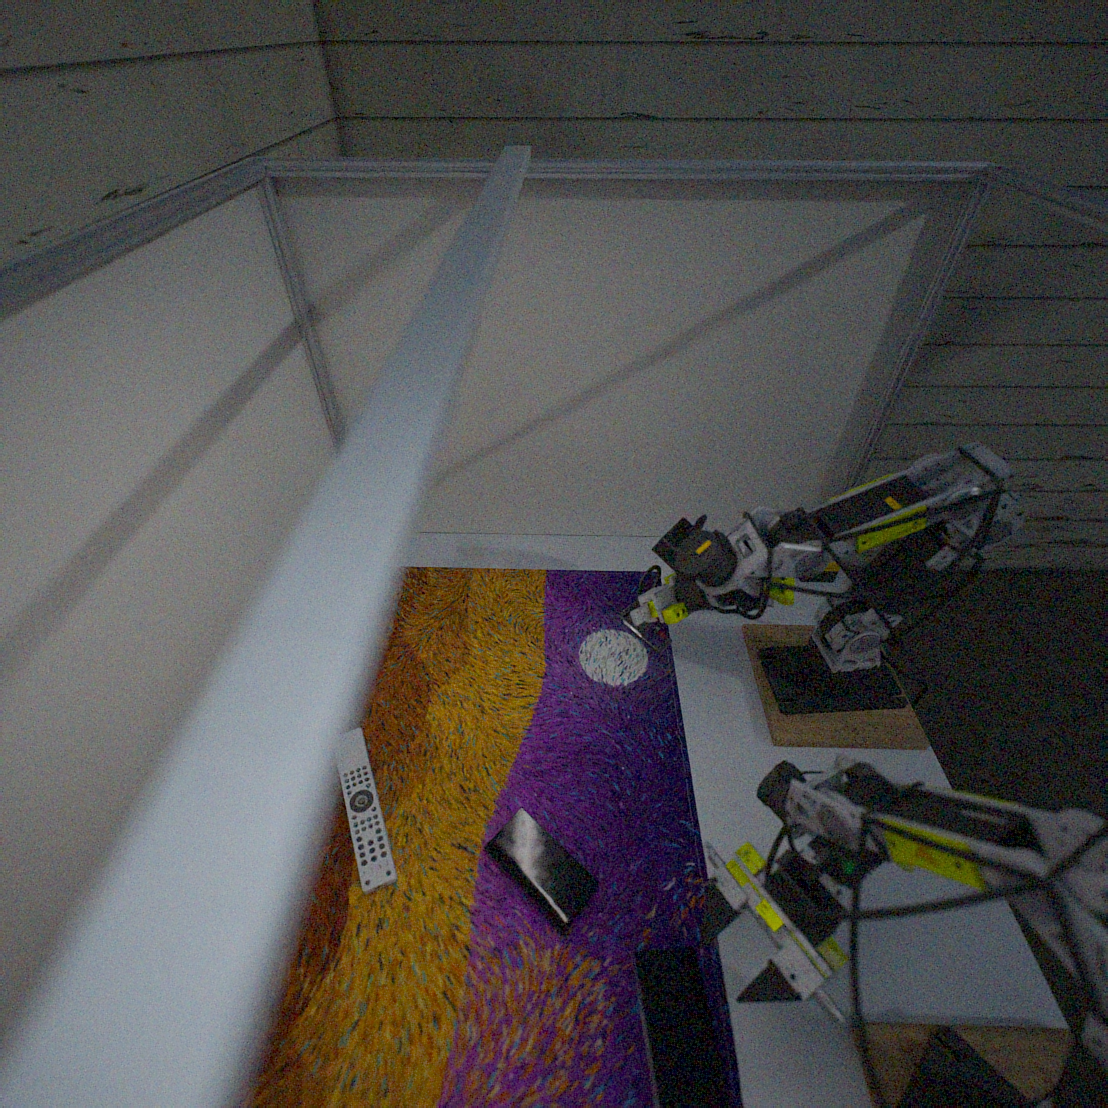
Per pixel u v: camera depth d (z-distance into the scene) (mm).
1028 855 410
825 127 1420
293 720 144
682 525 815
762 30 1301
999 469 676
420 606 1125
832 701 939
